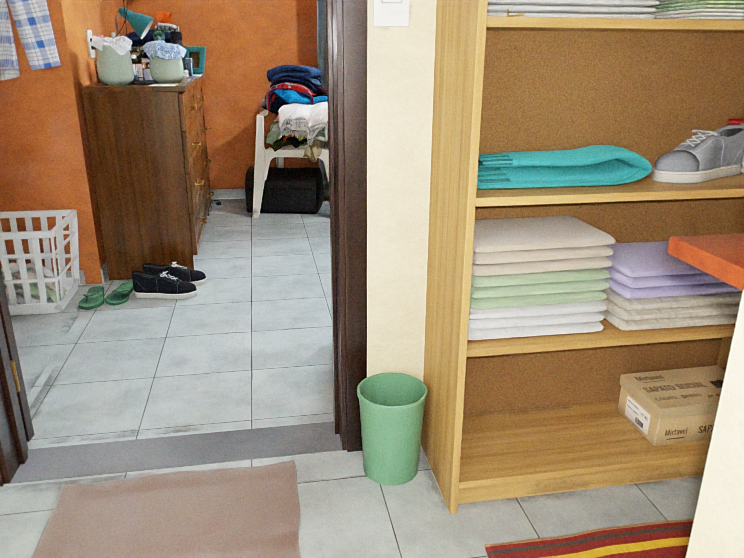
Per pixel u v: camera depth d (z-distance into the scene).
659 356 1.851
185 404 2.015
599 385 1.848
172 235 3.049
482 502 1.590
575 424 1.760
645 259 1.524
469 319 1.455
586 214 1.658
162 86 2.809
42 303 2.660
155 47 2.879
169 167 2.943
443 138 1.430
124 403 2.019
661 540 1.457
